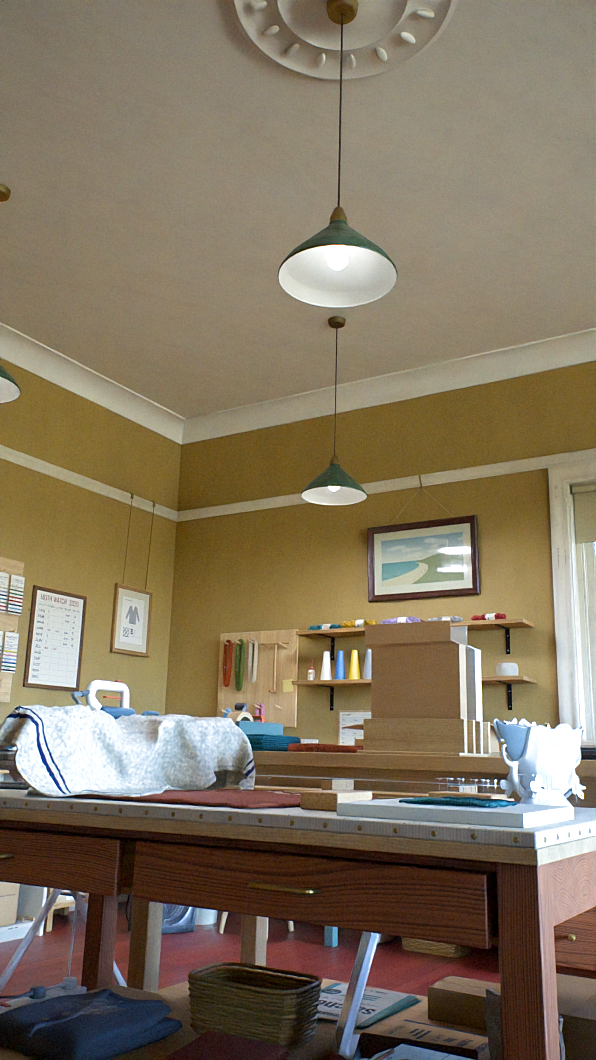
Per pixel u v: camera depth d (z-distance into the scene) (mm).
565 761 1792
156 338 5119
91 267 4391
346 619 5436
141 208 3905
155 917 2565
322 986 2707
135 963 2529
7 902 4324
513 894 1229
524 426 5100
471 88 3166
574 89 3162
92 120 3377
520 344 5073
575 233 4006
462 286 4470
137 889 1564
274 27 2898
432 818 1333
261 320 4872
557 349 5043
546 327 4869
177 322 4922
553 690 4688
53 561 5310
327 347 5170
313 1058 1888
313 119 3336
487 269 4311
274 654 5569
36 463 5249
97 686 2436
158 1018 1997
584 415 4928
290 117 3329
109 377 5671
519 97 3204
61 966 3824
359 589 5435
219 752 2173
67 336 5128
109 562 5716
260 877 1441
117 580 5761
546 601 4811
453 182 3674
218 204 3860
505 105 3243
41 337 5150
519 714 4754
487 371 5275
